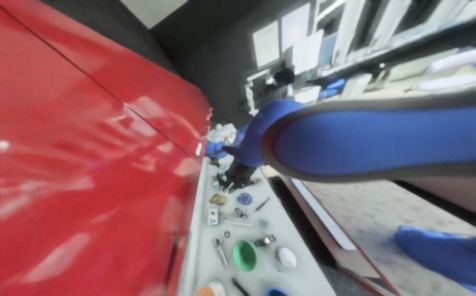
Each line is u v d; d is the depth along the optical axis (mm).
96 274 77
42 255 64
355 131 59
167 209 154
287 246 401
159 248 122
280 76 1941
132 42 926
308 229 943
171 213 157
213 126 2946
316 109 74
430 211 401
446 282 293
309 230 935
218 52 1864
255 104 2667
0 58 84
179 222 162
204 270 433
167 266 120
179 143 273
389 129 53
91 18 608
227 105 2633
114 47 218
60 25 139
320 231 821
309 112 76
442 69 2170
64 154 91
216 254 462
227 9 1517
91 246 81
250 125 196
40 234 66
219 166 963
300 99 2261
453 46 1948
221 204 648
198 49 1815
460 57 1163
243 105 2628
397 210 434
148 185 145
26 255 60
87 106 123
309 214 933
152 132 201
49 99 98
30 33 108
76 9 540
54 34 128
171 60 1900
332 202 535
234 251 408
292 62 1888
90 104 127
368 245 390
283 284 335
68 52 132
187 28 1626
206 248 495
